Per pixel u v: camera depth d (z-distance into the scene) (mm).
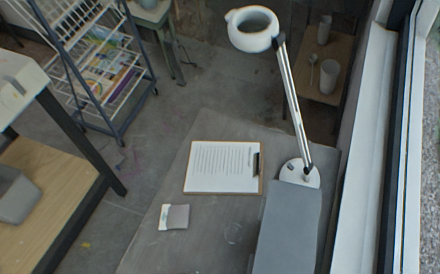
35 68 1113
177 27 2574
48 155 1632
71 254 1595
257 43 546
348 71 1640
